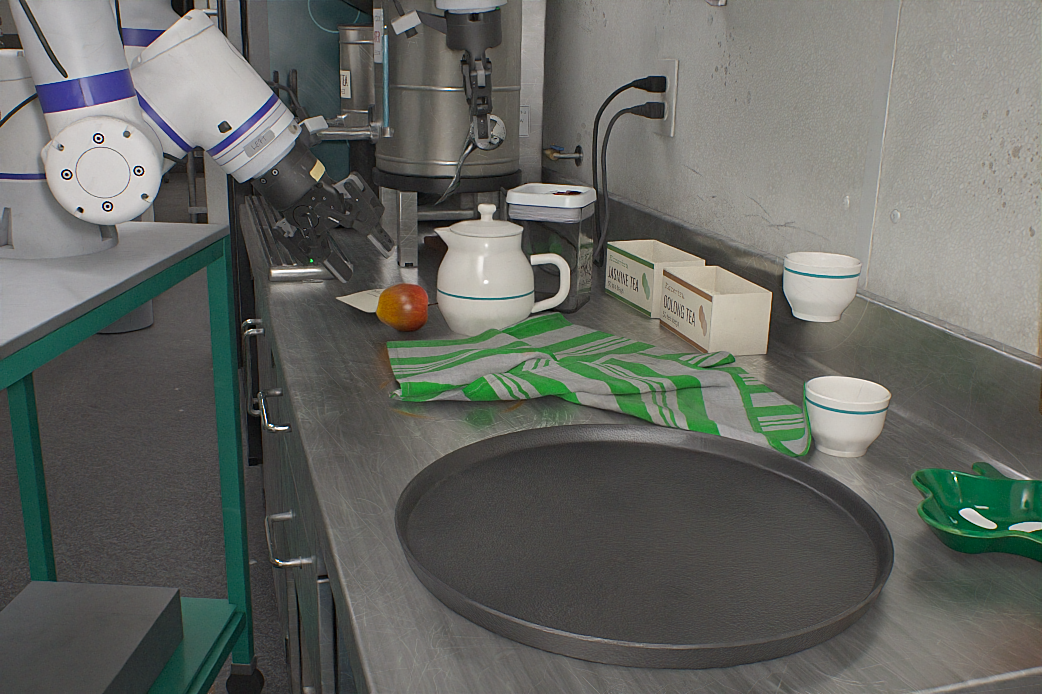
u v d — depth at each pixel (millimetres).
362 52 1916
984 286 957
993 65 929
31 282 1325
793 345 1216
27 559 2520
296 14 2151
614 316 1367
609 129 1560
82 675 1541
